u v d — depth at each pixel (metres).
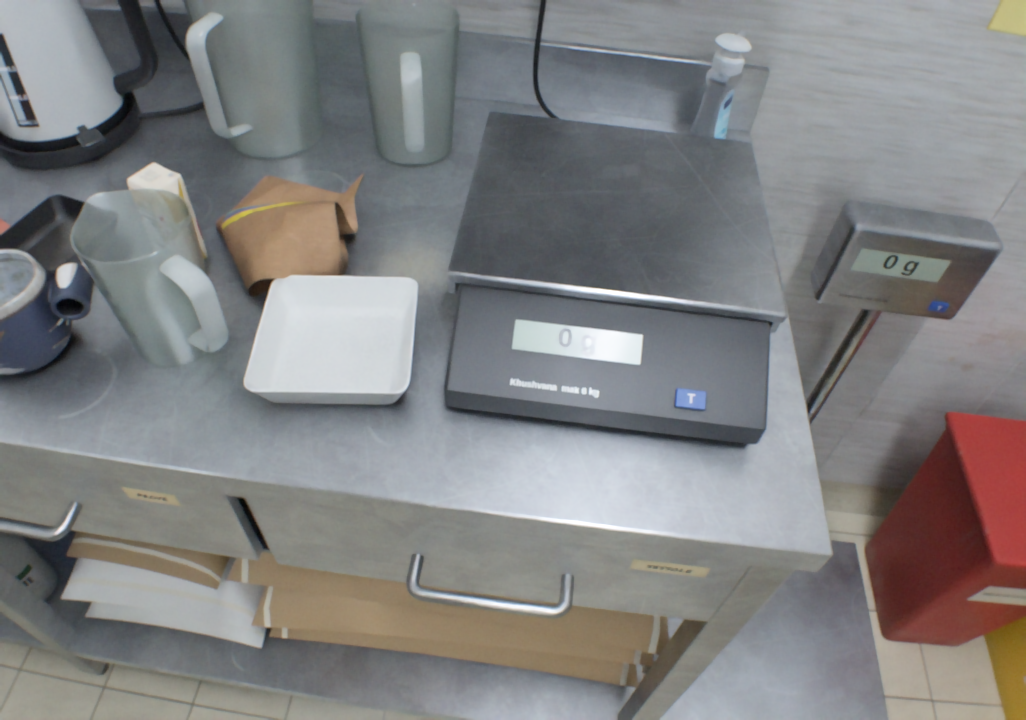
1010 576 1.085
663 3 0.851
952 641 1.367
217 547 0.686
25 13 0.708
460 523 0.574
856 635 1.335
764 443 0.614
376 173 0.838
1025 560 1.030
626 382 0.590
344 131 0.894
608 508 0.564
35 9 0.713
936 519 1.236
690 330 0.601
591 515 0.559
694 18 0.860
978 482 1.120
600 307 0.606
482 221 0.653
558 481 0.578
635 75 0.908
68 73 0.770
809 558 0.555
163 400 0.607
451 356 0.596
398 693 1.137
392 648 1.136
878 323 1.210
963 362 1.256
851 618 1.357
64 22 0.745
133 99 0.883
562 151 0.736
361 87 0.966
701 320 0.603
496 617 0.933
